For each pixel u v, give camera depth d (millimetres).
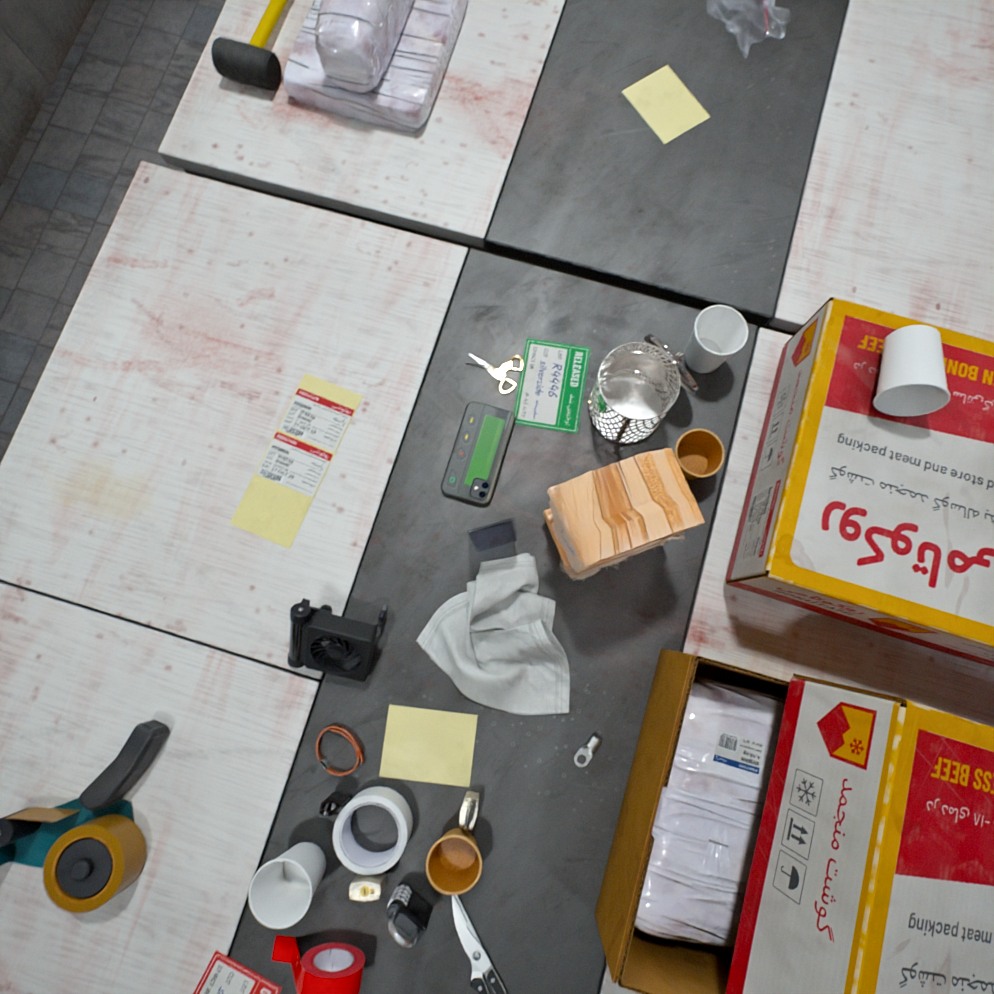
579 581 904
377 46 951
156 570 903
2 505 919
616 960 670
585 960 812
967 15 1089
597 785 852
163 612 892
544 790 851
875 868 552
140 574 902
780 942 616
